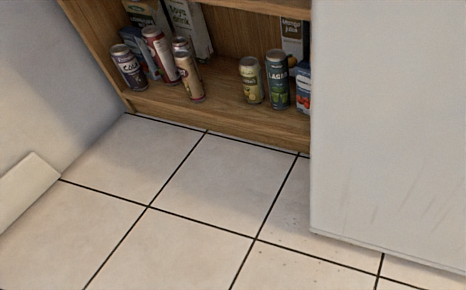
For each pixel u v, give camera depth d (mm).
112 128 914
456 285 652
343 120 366
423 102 312
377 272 668
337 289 646
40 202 764
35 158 734
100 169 825
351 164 429
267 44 903
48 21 687
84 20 725
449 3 234
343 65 305
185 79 786
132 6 791
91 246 698
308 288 647
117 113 931
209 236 714
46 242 703
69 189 787
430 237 526
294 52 823
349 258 686
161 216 744
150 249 695
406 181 423
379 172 425
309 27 807
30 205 756
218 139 891
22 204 736
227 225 731
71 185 795
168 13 856
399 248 597
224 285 649
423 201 448
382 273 666
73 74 773
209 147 873
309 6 530
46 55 703
